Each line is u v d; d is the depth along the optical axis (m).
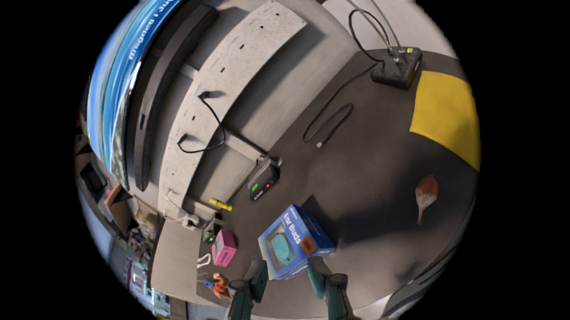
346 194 0.163
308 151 0.289
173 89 0.303
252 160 0.484
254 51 0.250
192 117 0.300
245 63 0.262
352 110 0.234
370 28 0.190
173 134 0.308
